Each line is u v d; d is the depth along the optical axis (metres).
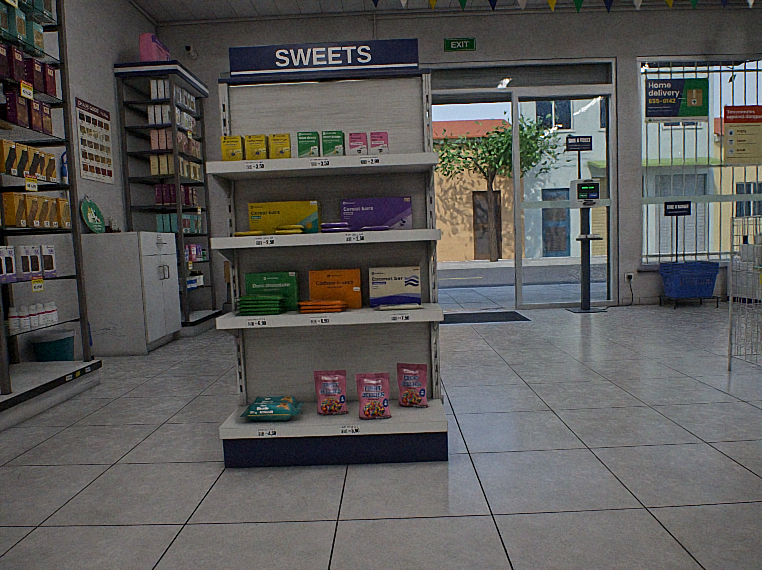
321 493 1.537
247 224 1.881
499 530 1.302
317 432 1.685
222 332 4.525
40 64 2.613
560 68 5.202
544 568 1.142
